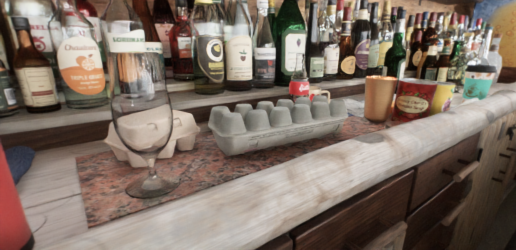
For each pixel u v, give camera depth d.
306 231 0.416
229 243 0.240
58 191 0.373
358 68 1.116
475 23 1.848
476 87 0.901
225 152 0.466
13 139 0.484
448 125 0.534
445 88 0.687
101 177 0.405
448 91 0.689
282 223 0.277
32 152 0.453
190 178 0.403
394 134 0.441
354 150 0.369
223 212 0.247
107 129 0.572
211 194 0.263
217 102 0.712
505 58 2.092
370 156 0.374
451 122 0.546
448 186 0.839
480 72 0.878
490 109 0.694
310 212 0.307
